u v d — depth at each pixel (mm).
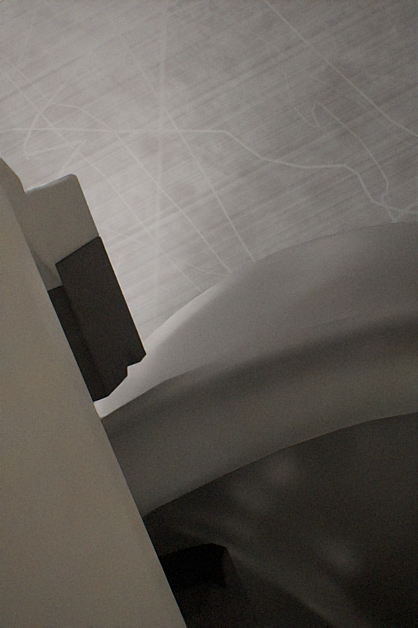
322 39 187
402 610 200
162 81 188
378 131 190
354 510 198
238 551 192
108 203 193
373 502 198
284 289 133
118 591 66
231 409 93
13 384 63
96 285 115
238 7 185
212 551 124
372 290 122
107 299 116
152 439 94
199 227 194
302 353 94
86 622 62
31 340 67
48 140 190
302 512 195
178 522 185
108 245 194
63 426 67
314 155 191
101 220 193
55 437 66
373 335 93
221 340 124
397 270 128
